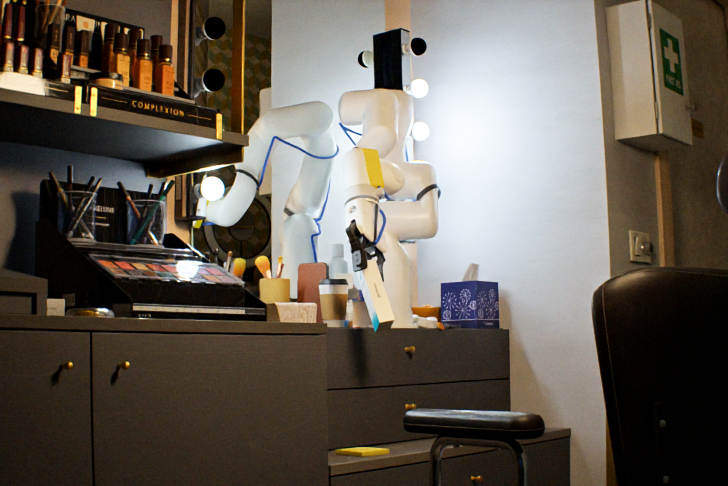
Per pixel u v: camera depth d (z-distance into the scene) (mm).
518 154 2688
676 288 1505
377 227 2167
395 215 2485
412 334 2339
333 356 2128
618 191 2563
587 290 2522
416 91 2762
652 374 1493
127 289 1703
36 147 1941
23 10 1727
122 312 1655
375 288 2076
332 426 2105
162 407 1555
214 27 2196
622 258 2546
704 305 1506
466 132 2803
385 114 2406
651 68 2523
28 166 1923
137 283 1720
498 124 2737
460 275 2778
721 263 3326
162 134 1872
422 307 2698
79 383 1441
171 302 1774
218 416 1640
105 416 1470
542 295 2606
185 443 1582
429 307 2696
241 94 2019
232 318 1811
